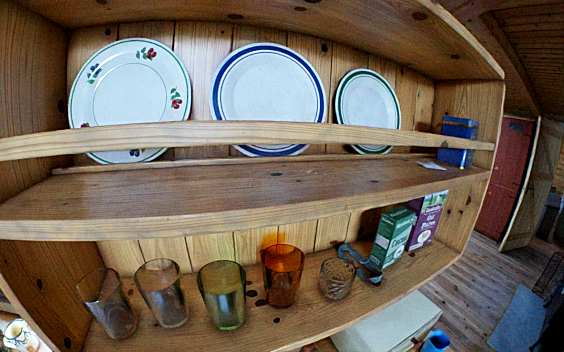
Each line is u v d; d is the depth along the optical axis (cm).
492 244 213.2
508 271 155.3
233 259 39.8
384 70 40.4
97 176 19.6
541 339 58.5
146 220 12.7
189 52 26.6
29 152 8.1
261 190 19.5
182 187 18.8
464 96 40.6
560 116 140.9
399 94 43.9
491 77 31.5
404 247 43.1
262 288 35.3
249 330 26.2
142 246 31.8
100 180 18.5
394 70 41.4
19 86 10.8
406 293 33.7
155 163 24.3
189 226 14.1
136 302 26.8
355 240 52.1
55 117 18.5
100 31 19.8
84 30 18.6
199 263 37.2
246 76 30.1
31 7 8.6
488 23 52.6
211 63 28.4
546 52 54.3
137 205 14.2
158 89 25.4
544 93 108.1
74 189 15.2
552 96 103.7
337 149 41.4
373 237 53.5
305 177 24.3
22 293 9.3
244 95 30.3
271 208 16.3
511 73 85.4
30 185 13.8
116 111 23.3
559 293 66.8
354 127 17.6
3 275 7.5
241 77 29.9
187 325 25.2
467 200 42.2
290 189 20.2
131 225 12.4
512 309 106.3
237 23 27.5
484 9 29.9
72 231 10.5
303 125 15.7
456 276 168.5
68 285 17.7
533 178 158.6
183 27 24.9
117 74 22.7
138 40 22.3
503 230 212.9
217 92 27.9
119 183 18.3
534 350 60.1
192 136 12.9
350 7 20.8
